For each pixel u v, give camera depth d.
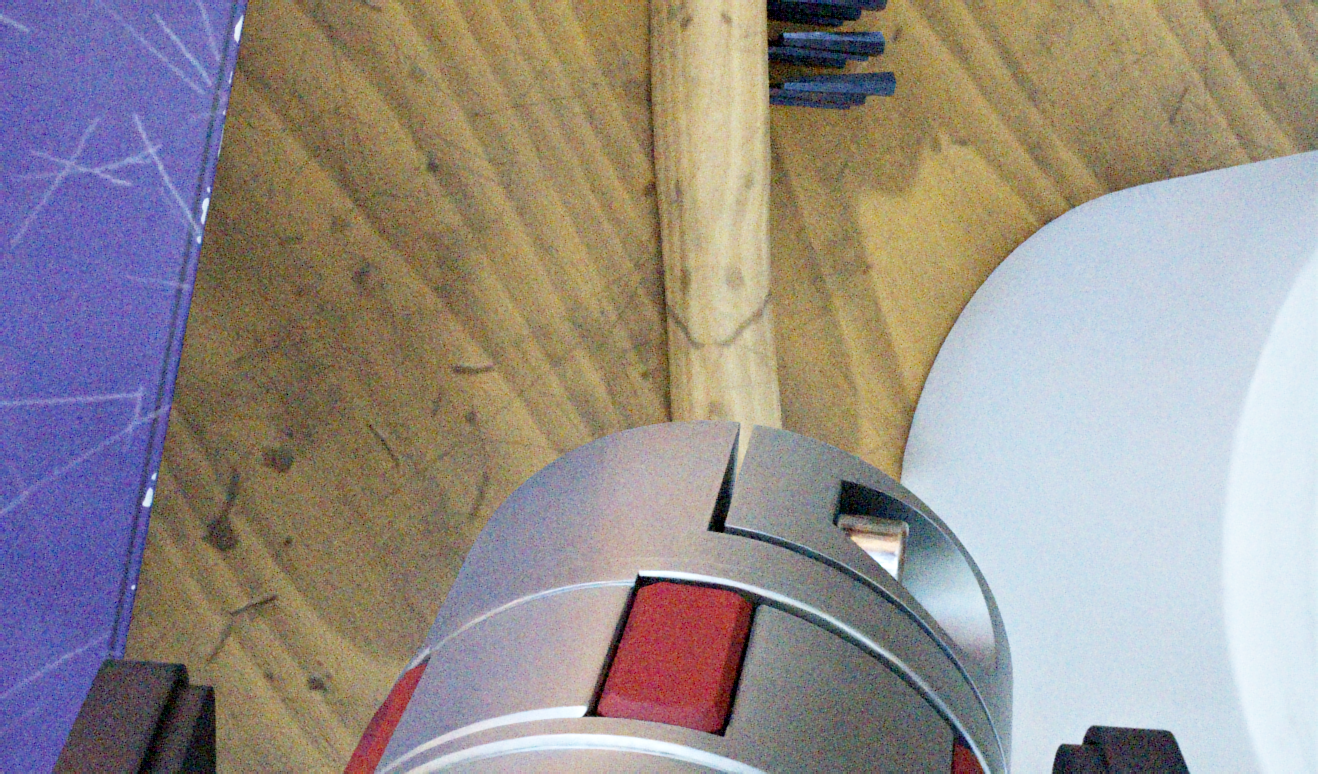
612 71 0.405
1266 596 0.330
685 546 0.165
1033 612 0.379
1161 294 0.368
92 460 0.267
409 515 0.387
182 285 0.272
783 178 0.418
